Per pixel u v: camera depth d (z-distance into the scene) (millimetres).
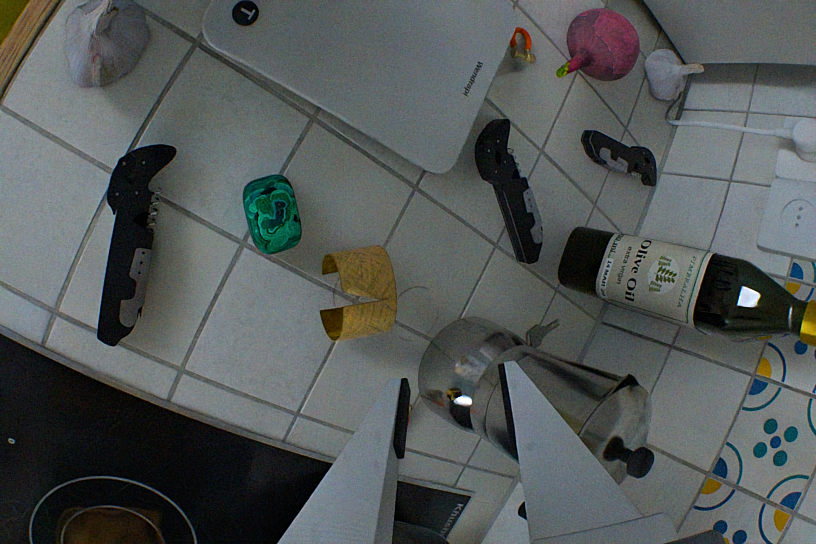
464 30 387
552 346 535
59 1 249
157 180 312
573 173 503
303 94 334
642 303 424
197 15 301
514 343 418
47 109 263
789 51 415
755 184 473
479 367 401
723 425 402
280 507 397
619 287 444
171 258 327
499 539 526
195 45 306
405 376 443
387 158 395
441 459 486
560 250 512
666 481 420
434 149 394
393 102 368
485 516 540
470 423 408
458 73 391
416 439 464
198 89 314
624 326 538
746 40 448
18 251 269
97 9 220
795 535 296
